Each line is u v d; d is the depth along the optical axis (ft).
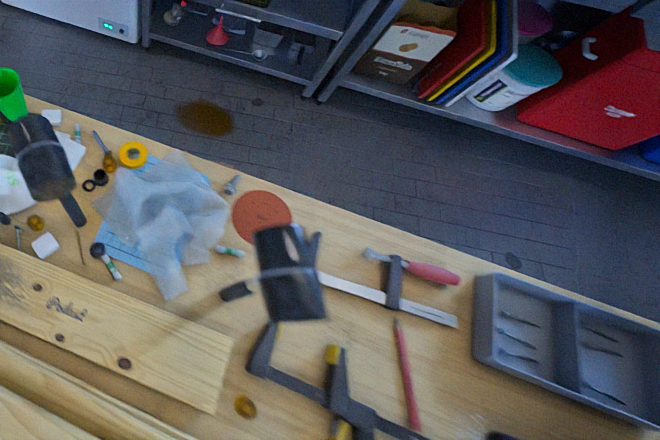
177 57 6.120
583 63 4.069
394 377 1.771
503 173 5.100
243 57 5.495
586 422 1.680
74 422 1.564
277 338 1.779
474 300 1.912
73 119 2.454
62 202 1.701
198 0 4.754
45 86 5.898
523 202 4.911
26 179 1.221
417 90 4.903
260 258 1.128
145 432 1.544
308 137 5.405
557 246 4.648
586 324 1.847
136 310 1.839
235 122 5.540
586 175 5.066
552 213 4.837
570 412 1.698
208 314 1.908
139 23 5.798
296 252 1.064
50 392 1.613
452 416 1.699
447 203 4.924
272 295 1.058
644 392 1.708
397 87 4.962
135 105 5.707
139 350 1.760
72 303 1.858
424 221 4.818
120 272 2.010
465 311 1.895
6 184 2.083
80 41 6.312
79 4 5.791
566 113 4.329
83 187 2.221
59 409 1.585
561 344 1.781
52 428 1.482
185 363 1.733
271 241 1.102
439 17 4.451
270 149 5.329
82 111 5.674
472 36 4.153
